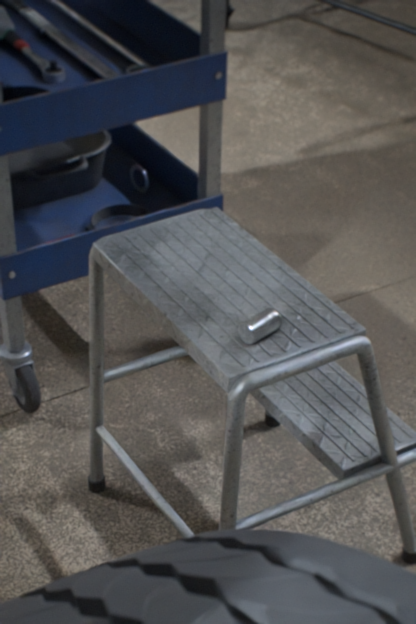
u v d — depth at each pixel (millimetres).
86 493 2152
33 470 2200
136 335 2520
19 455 2232
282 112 3320
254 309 1693
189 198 2416
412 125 3253
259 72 3524
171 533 2073
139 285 1742
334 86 3446
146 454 2231
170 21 2245
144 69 2060
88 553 2038
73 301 2619
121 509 2120
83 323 2556
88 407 2339
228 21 3730
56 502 2135
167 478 2180
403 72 3515
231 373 1580
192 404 2343
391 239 2805
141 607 602
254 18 3839
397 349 2475
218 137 2217
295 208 2918
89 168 2436
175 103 2123
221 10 2067
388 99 3378
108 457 2226
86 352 2476
